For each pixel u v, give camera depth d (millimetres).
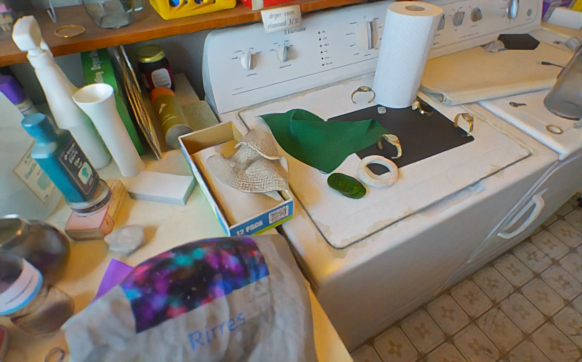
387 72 783
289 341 390
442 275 1089
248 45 791
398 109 834
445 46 1063
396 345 1269
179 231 565
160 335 317
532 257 1554
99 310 281
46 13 696
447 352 1253
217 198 564
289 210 562
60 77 552
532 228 1443
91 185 532
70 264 518
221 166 601
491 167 690
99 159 653
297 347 388
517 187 734
